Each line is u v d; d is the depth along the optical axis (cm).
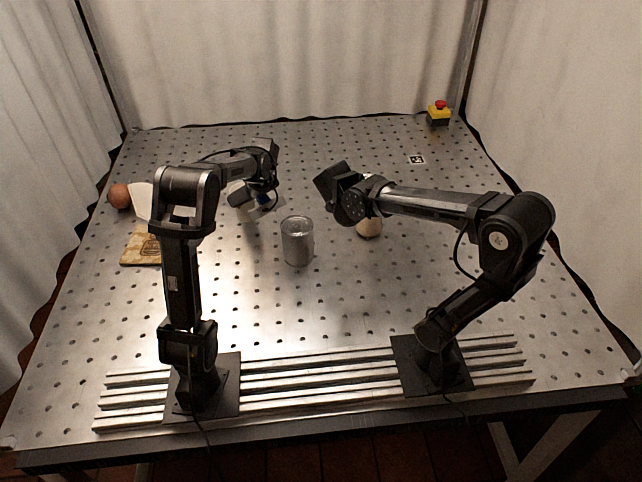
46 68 112.9
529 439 145.5
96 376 89.0
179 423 78.7
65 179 115.4
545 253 113.7
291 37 146.3
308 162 145.4
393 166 143.3
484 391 86.1
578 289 104.8
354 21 144.9
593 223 100.5
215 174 65.9
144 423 79.5
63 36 124.3
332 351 89.4
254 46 146.7
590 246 102.6
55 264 109.9
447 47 153.9
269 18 142.1
